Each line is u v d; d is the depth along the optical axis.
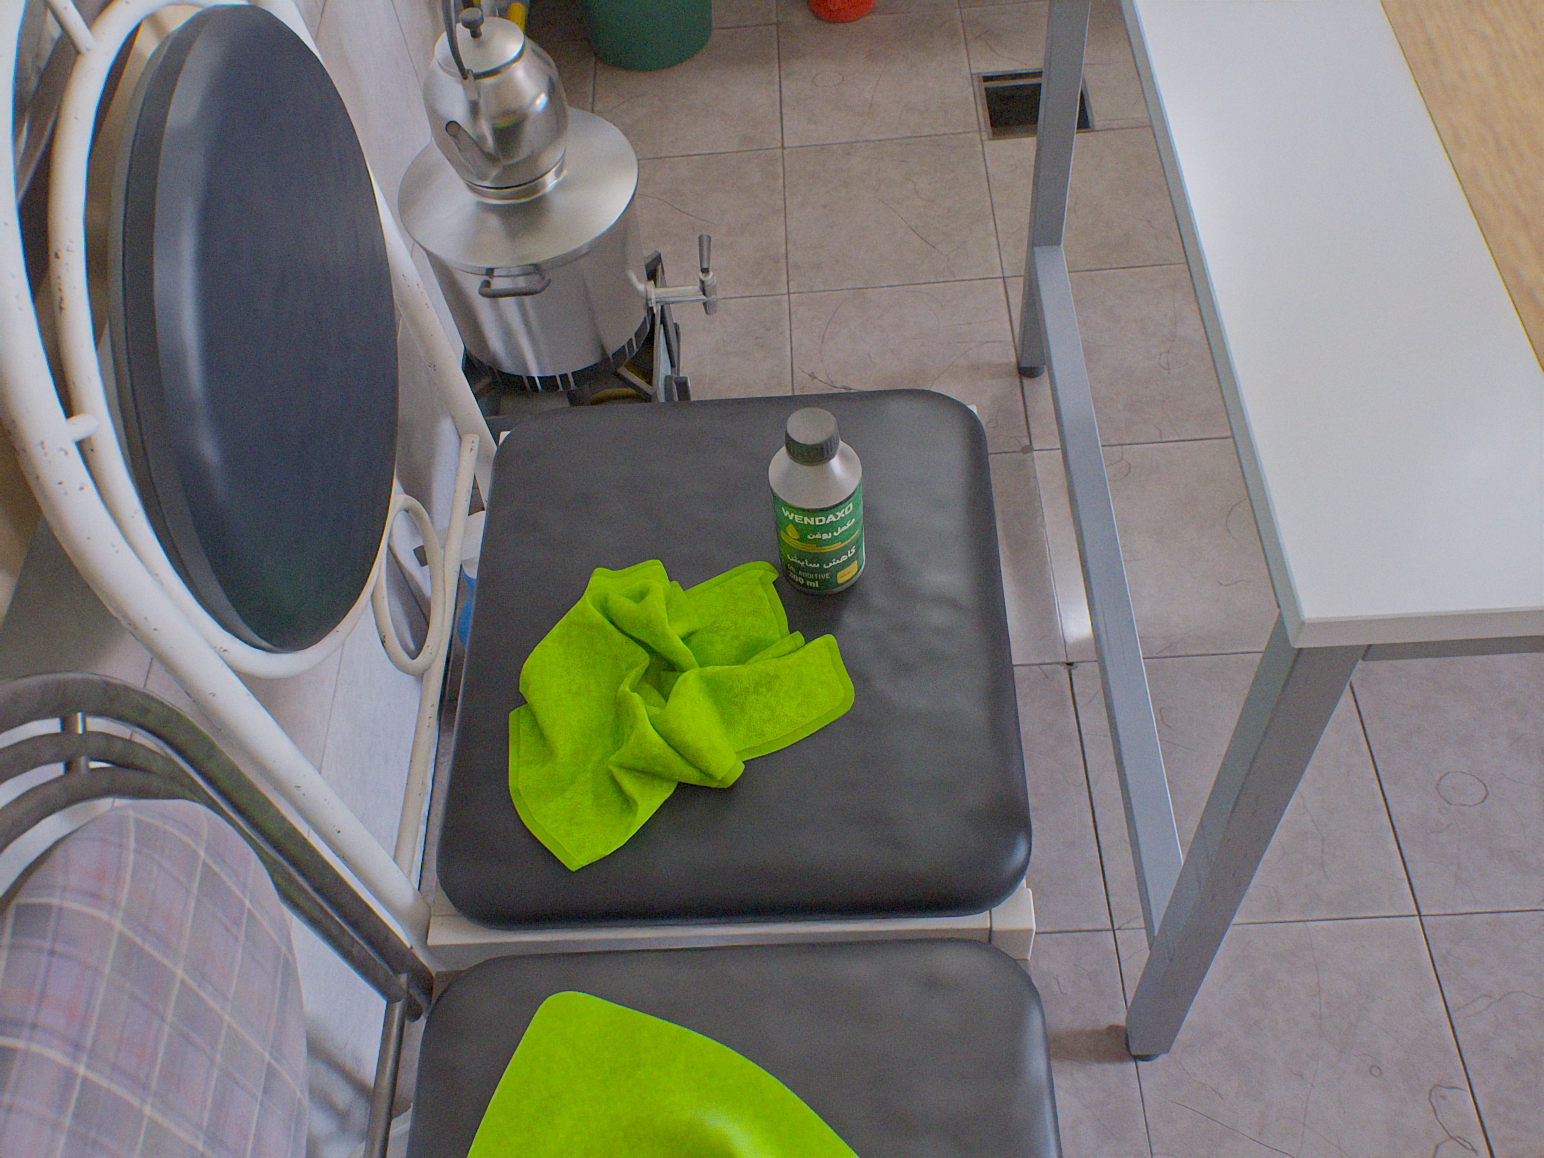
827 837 0.912
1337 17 0.947
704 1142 0.804
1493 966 1.320
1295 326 0.794
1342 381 0.769
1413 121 0.882
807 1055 0.843
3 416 0.575
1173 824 1.194
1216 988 1.329
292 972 0.701
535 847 0.925
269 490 0.708
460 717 0.993
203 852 0.601
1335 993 1.317
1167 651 1.539
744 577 1.030
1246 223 0.844
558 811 0.932
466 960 0.964
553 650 0.969
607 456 1.111
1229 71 0.924
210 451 0.653
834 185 2.016
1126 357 1.785
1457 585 0.690
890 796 0.924
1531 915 1.344
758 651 0.990
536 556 1.060
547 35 2.275
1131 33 0.988
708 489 1.083
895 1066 0.835
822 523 0.949
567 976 0.885
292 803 0.796
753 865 0.907
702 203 2.017
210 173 0.652
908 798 0.922
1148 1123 1.266
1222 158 0.878
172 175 0.635
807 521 0.947
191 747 0.662
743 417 1.123
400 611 1.446
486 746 0.971
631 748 0.909
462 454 1.136
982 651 0.984
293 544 0.740
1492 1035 1.285
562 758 0.938
